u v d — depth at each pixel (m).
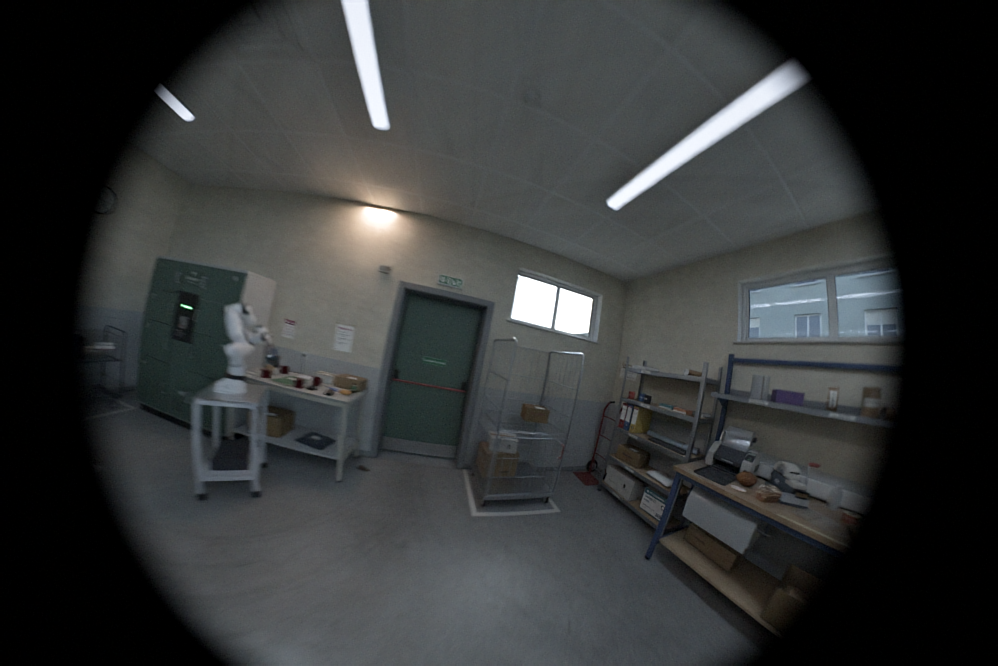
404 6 0.487
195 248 1.679
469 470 2.478
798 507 0.618
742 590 0.656
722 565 0.870
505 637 0.710
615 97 0.792
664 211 1.495
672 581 0.999
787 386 1.041
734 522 0.866
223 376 1.456
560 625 0.782
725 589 0.702
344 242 2.193
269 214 1.946
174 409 1.276
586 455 2.917
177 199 1.472
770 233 1.161
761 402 1.053
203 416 1.377
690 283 2.058
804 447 0.835
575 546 1.429
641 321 2.735
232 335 1.131
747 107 0.509
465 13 0.526
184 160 1.175
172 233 1.554
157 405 1.207
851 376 0.636
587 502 2.083
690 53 0.457
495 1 0.470
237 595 0.498
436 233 2.444
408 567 1.052
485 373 2.572
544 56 0.681
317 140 1.292
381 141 1.358
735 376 1.469
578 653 0.620
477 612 0.839
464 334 2.723
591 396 2.925
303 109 0.990
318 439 1.790
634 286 2.947
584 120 0.983
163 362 1.248
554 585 1.059
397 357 2.533
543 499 2.049
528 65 0.740
